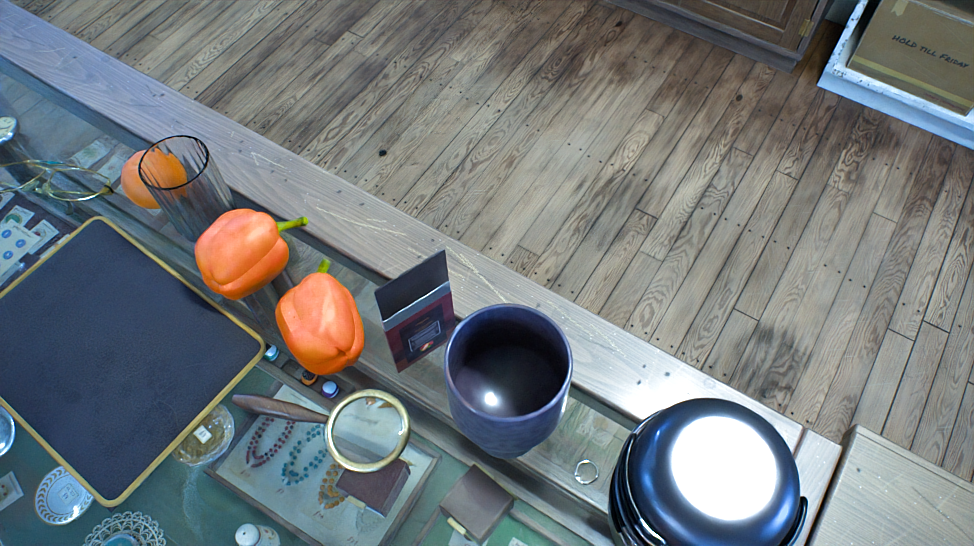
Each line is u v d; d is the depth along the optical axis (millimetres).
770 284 1757
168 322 673
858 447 617
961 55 1783
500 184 1923
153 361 653
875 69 1947
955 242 1813
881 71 1941
